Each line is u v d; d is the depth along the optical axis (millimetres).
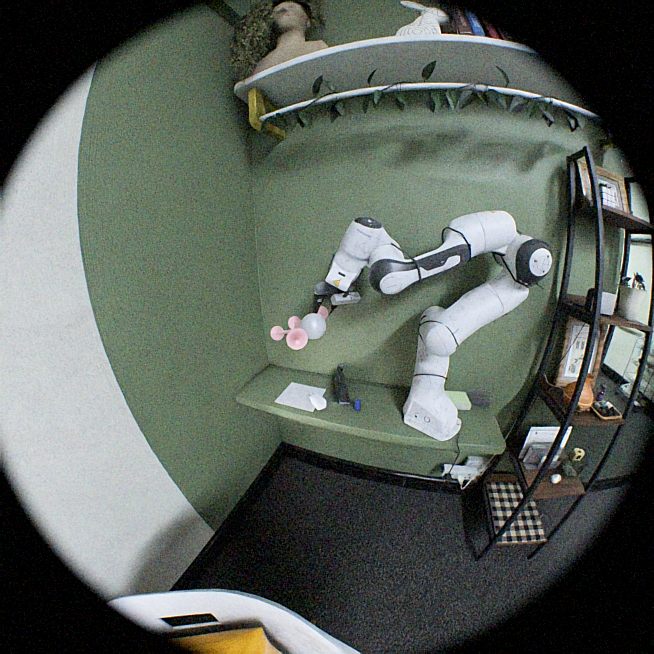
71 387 308
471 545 653
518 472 584
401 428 659
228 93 557
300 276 901
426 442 602
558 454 525
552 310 566
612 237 371
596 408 388
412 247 707
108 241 368
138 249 448
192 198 575
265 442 1139
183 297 613
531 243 360
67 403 295
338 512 959
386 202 686
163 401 558
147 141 377
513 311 633
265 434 1136
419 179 617
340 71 436
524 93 261
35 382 229
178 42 283
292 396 856
